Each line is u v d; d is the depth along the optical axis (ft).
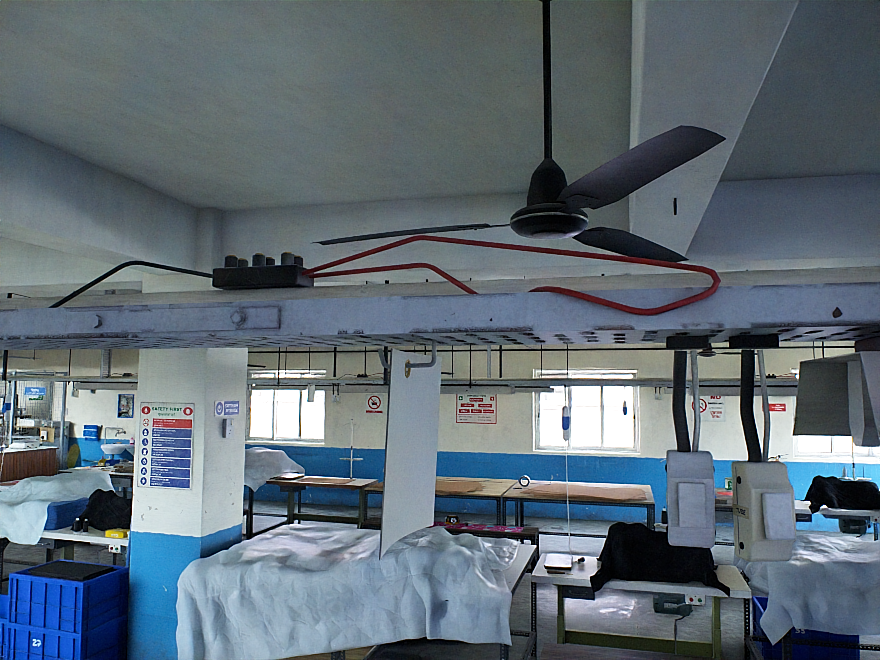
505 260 13.268
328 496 34.304
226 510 14.758
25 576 13.524
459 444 32.716
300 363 35.435
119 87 8.675
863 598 10.736
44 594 13.350
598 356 31.324
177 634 12.749
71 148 10.918
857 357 1.285
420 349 33.712
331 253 14.144
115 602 13.999
